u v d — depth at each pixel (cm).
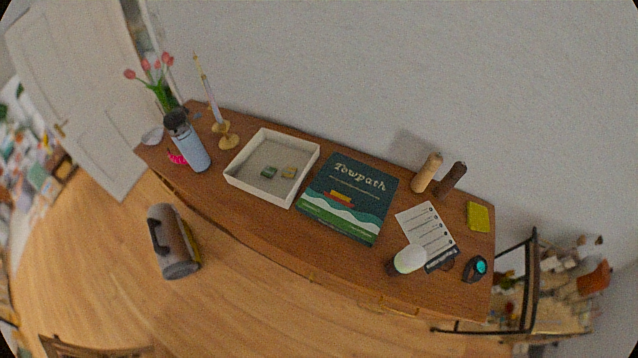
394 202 63.9
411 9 34.4
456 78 41.7
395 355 89.4
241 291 112.7
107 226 126.8
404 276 49.8
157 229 98.0
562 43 18.1
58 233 107.1
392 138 66.5
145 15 58.8
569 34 15.2
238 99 85.4
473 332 60.5
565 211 44.1
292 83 66.9
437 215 60.8
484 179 58.9
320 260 52.8
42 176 108.5
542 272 47.2
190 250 105.6
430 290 47.0
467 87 41.8
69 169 145.7
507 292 75.8
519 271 85.9
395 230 58.2
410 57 43.8
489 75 36.2
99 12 59.2
